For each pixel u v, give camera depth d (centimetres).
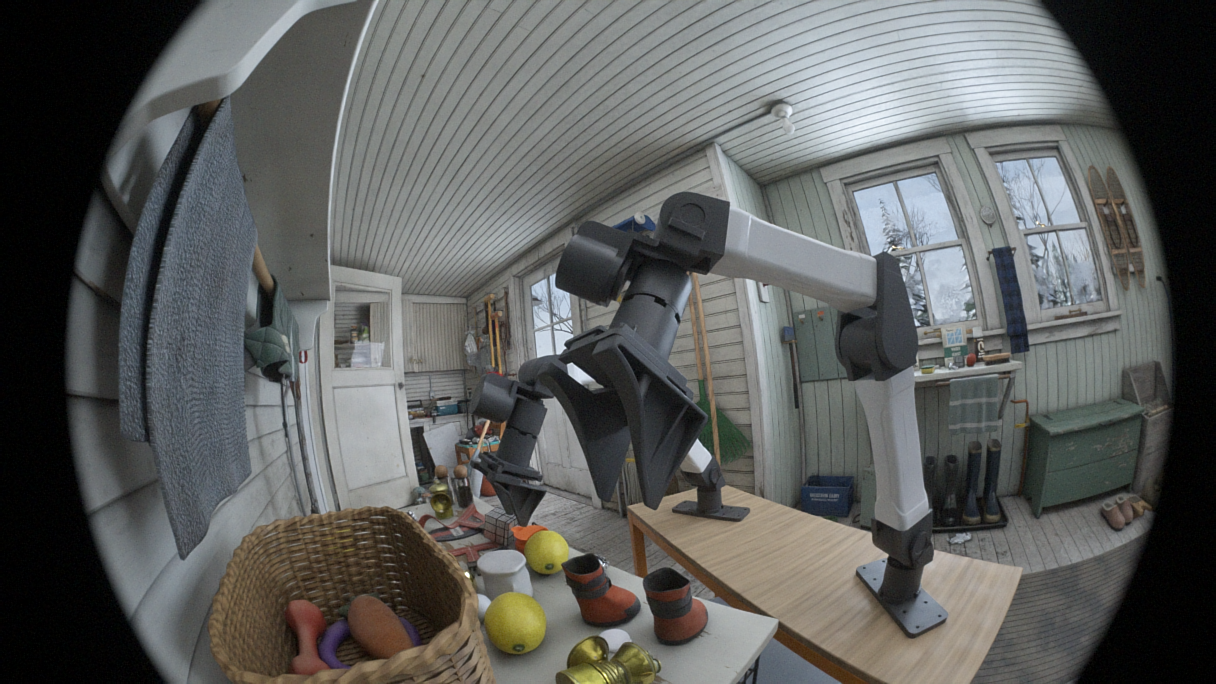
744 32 85.7
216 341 14.5
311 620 20.9
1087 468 42.0
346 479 205.9
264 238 34.6
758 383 158.5
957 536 95.8
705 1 72.5
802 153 166.9
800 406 202.7
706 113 139.4
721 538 67.1
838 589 39.3
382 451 243.2
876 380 30.7
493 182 185.2
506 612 31.1
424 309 377.3
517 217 235.5
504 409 51.2
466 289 385.1
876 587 35.0
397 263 273.4
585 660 26.1
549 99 124.0
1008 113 62.9
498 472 48.4
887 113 113.5
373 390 243.8
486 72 100.3
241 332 20.9
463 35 77.7
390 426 255.1
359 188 152.0
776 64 100.8
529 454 54.0
